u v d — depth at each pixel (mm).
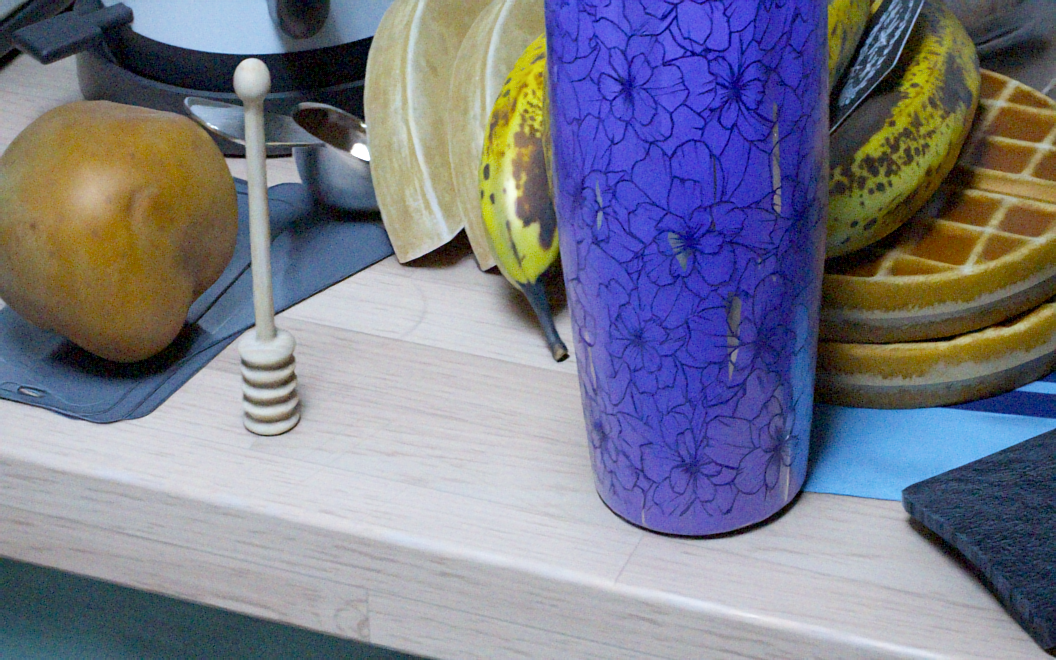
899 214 1054
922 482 1003
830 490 1021
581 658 998
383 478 1038
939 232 1077
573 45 943
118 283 1066
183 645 1093
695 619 974
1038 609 943
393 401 1079
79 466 1053
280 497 1031
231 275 1155
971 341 1055
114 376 1097
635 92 933
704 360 968
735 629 970
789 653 965
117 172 1068
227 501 1032
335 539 1019
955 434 1046
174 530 1045
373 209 1183
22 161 1076
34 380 1096
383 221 1188
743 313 963
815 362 1006
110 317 1070
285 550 1030
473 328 1118
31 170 1071
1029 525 973
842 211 1041
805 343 988
